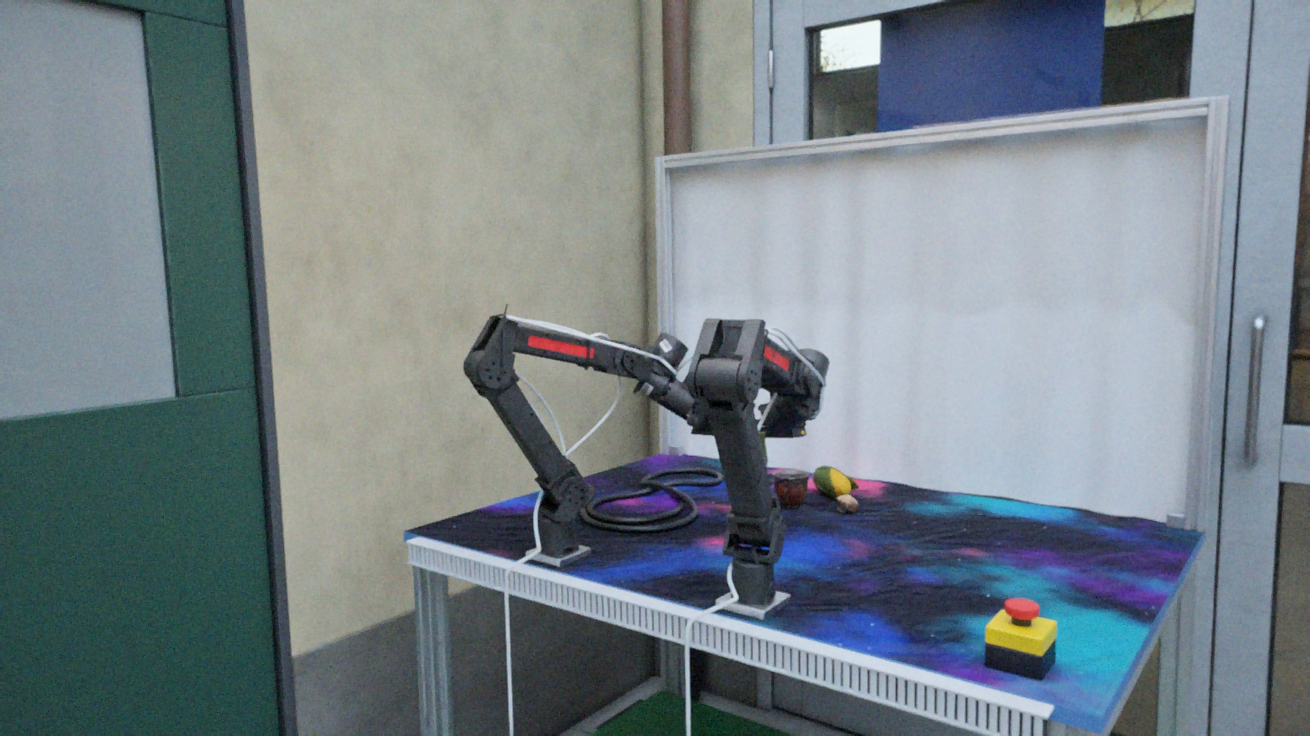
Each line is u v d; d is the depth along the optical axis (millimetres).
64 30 1626
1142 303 1756
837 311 2136
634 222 2875
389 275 2151
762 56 2614
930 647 1217
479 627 2441
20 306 1596
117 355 1723
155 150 1749
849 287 2111
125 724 1760
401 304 2183
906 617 1318
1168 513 1727
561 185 2600
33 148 1598
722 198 2294
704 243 2334
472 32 2309
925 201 1985
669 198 2362
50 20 1609
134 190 1730
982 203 1904
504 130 2414
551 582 1512
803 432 1625
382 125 2113
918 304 2020
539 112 2513
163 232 1767
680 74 2670
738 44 2653
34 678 1633
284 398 1957
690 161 2284
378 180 2112
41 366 1626
